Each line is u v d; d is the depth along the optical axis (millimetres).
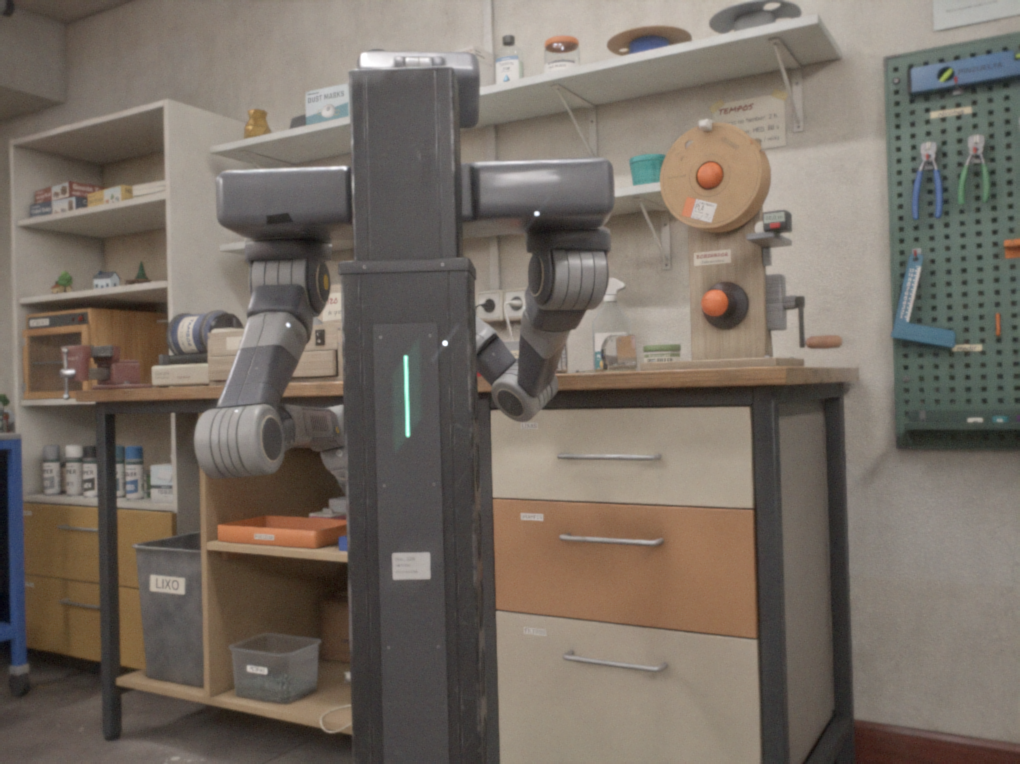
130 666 2769
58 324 3019
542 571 1730
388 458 1132
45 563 2975
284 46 2946
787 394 1610
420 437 1131
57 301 3055
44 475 3078
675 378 1567
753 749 1533
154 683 2322
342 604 2457
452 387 1134
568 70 2162
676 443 1598
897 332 1990
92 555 2857
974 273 1942
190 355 2508
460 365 1133
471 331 1153
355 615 1134
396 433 1132
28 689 2750
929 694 2007
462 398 1132
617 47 2214
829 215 2109
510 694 1766
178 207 2731
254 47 3011
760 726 1535
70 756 2278
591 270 1340
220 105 3091
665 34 2139
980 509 1957
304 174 1239
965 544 1971
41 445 3147
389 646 1129
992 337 1925
